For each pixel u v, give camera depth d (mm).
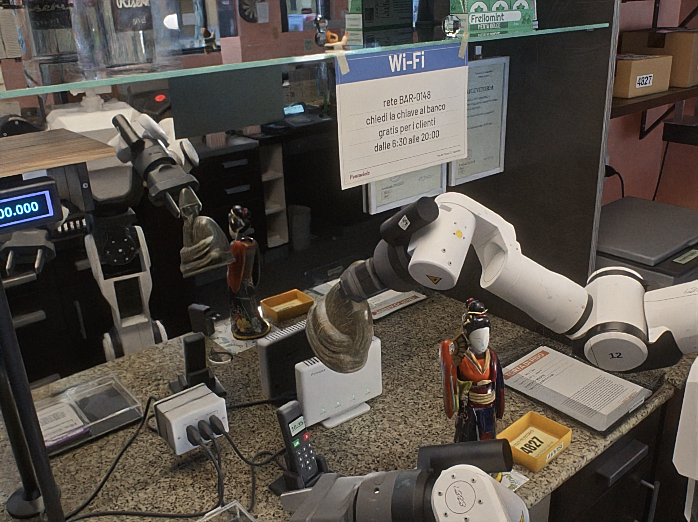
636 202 1957
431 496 653
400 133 1091
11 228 910
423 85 1095
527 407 1488
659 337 840
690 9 2127
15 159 921
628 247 1631
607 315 864
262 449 1391
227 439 1280
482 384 1174
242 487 1285
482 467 684
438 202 891
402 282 941
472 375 1176
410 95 1082
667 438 1666
